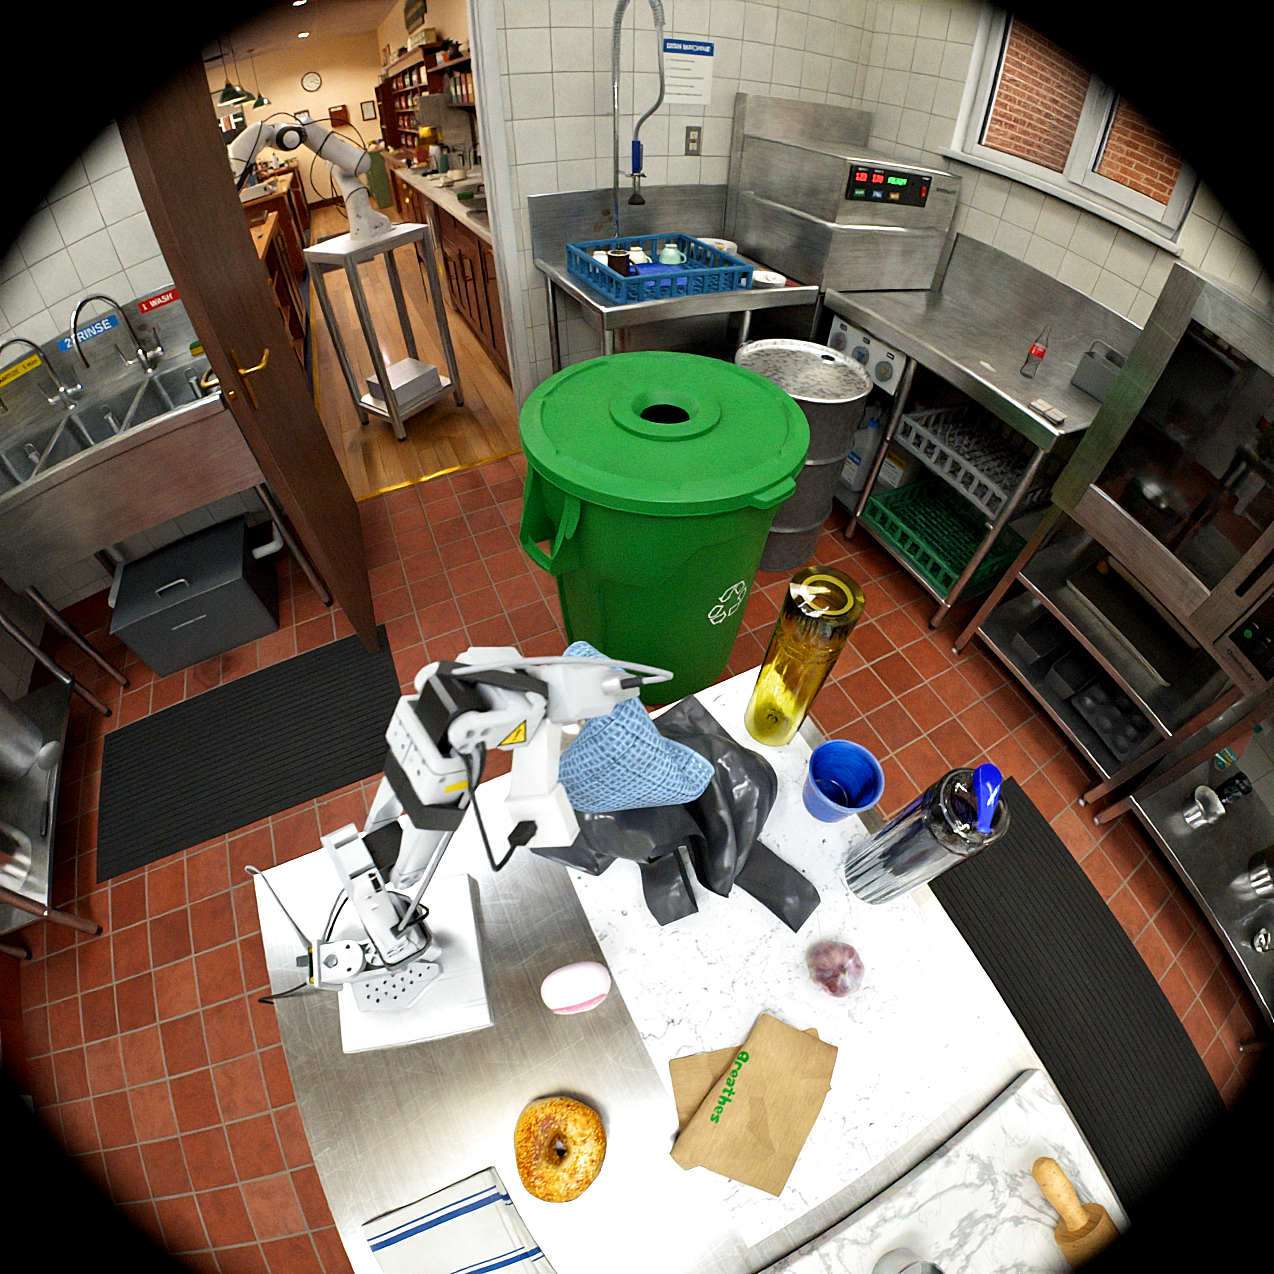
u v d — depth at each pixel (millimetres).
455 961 501
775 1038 459
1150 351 882
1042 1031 1145
